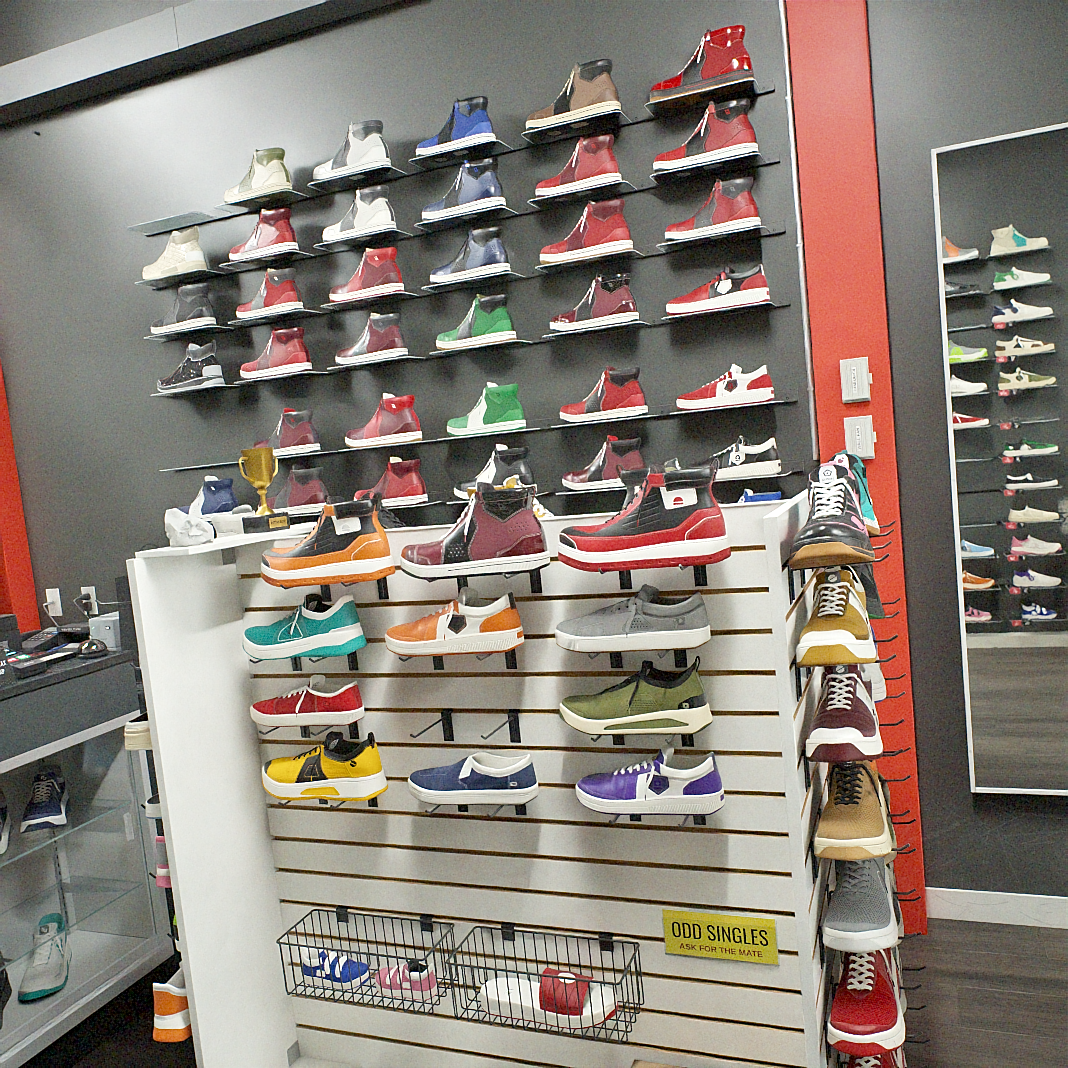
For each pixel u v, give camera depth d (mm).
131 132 3544
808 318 2672
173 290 3560
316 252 3302
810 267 2620
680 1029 1848
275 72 3292
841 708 1472
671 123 2827
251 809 2112
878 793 1563
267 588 2087
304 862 2140
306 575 1891
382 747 2026
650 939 1863
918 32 2563
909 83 2585
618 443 2860
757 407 2834
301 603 2058
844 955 1594
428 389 3223
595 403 2879
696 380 2891
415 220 3166
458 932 2010
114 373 3709
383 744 2039
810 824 1522
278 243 3212
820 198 2590
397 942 2072
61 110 3651
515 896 1949
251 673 2131
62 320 3773
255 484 2129
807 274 2626
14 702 2384
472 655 1919
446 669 1945
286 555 1918
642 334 2934
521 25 2957
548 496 3111
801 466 2795
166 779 1885
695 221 2709
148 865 2788
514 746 1923
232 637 2088
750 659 1711
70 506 3875
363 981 2018
